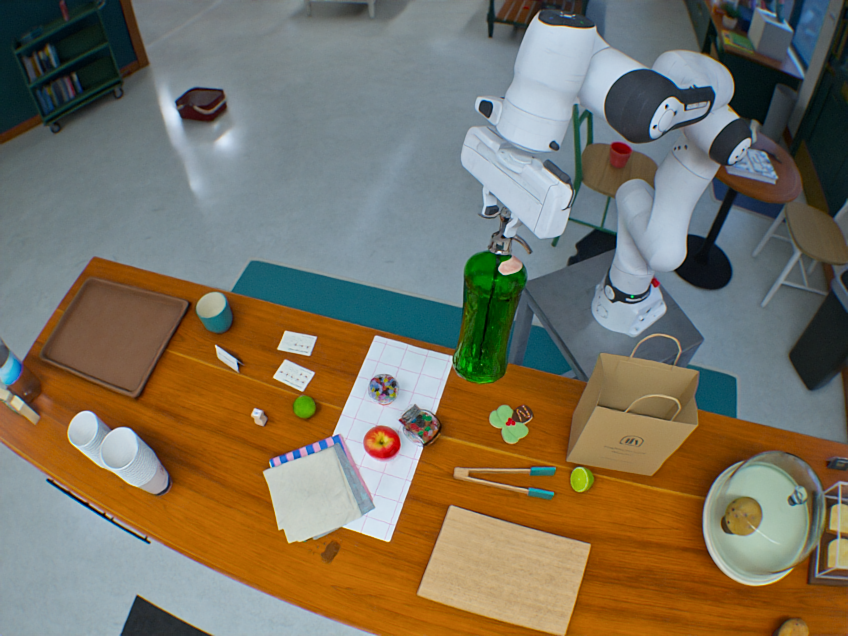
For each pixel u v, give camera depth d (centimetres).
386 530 105.1
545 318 144.8
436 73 379.5
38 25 309.7
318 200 297.5
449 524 103.9
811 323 208.1
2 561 175.0
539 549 100.1
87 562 180.4
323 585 98.4
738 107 352.0
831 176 263.1
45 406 121.3
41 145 366.4
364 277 263.9
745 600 90.3
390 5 469.4
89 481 109.7
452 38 417.7
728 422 115.5
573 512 105.9
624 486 108.5
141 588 176.4
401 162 315.0
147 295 140.4
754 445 111.5
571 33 54.3
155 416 120.3
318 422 119.5
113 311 138.9
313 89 371.6
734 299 252.0
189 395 123.6
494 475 111.5
